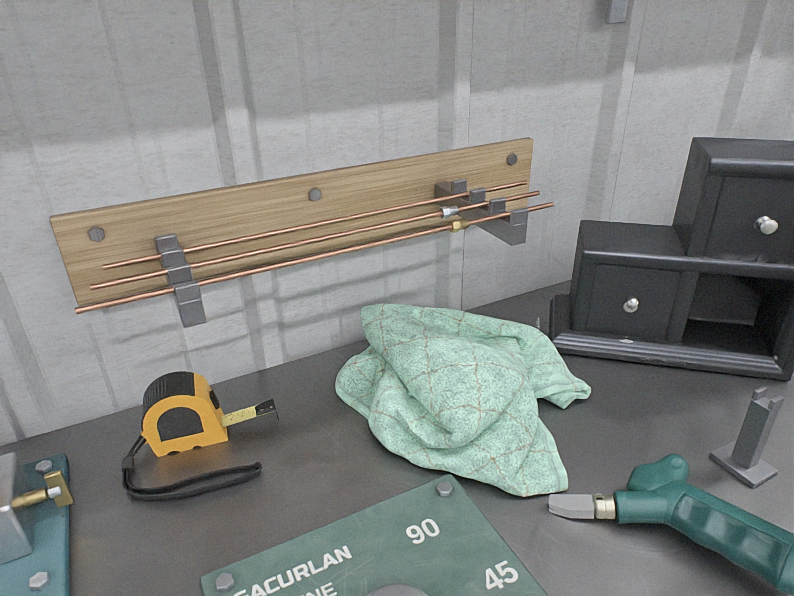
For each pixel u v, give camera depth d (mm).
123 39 444
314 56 515
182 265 414
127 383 570
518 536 420
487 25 581
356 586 378
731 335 608
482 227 539
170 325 566
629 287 584
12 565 396
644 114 734
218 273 535
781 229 522
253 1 476
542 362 559
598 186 735
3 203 458
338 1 506
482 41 586
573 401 551
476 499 451
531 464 470
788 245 527
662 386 567
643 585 384
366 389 567
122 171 487
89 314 523
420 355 518
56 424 550
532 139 634
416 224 612
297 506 449
